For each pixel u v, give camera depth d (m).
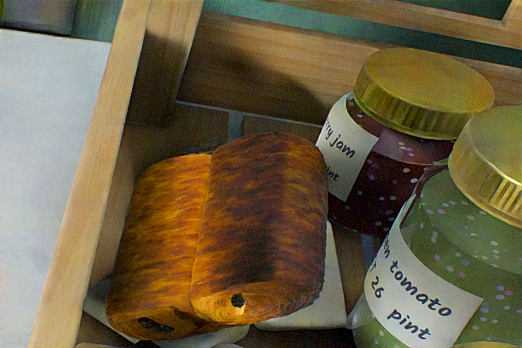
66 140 0.521
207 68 0.529
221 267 0.346
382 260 0.393
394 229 0.388
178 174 0.398
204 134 0.534
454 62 0.475
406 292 0.377
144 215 0.388
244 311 0.343
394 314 0.386
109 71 0.301
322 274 0.347
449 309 0.366
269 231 0.348
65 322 0.212
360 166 0.457
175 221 0.377
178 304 0.346
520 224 0.341
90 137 0.270
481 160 0.342
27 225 0.459
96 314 0.395
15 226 0.457
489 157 0.342
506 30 0.513
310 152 0.384
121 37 0.320
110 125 0.277
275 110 0.549
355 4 0.502
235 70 0.530
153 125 0.527
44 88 0.557
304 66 0.528
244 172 0.379
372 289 0.399
